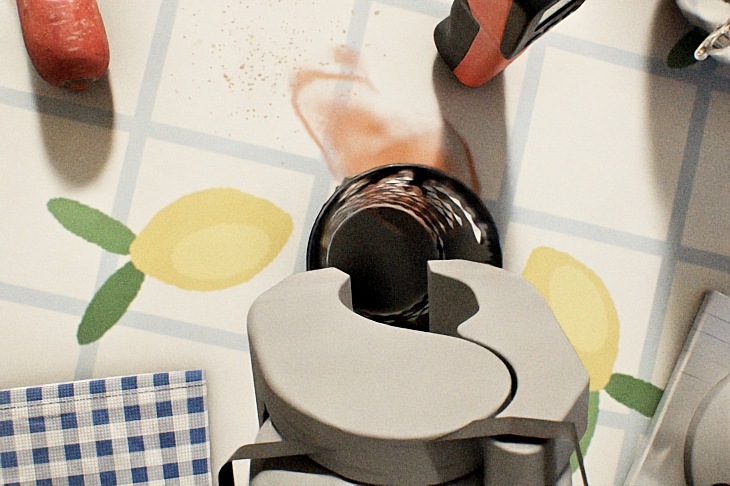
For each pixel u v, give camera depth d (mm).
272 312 180
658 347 405
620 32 404
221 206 384
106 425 365
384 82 392
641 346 404
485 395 136
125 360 379
